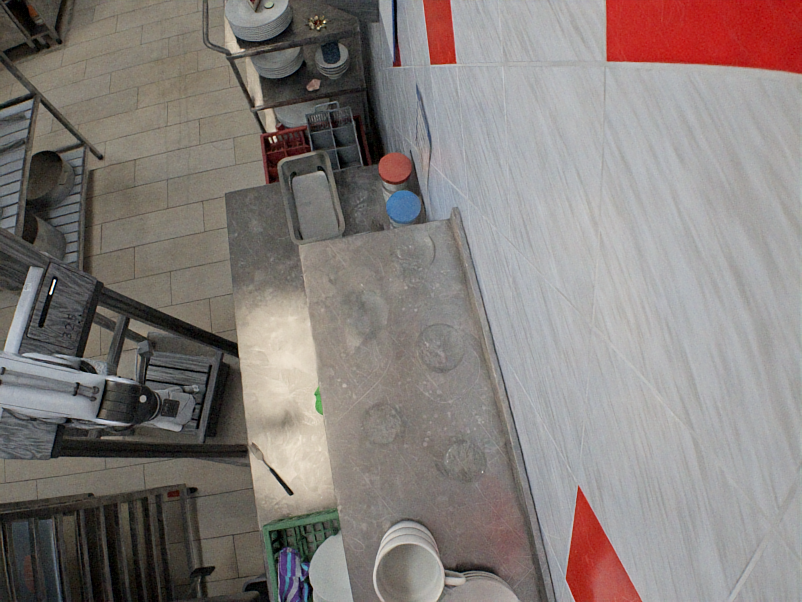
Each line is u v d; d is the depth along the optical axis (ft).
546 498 1.965
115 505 4.994
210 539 6.715
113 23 9.849
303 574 3.805
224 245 8.106
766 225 0.594
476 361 2.510
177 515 6.817
